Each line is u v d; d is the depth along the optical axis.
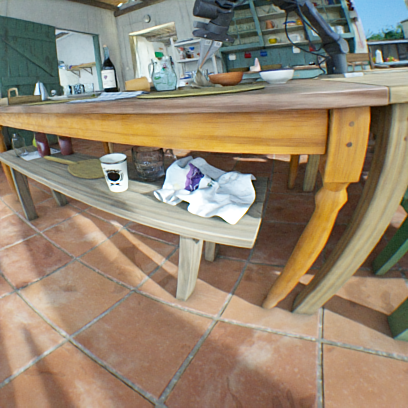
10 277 0.427
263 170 1.217
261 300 0.265
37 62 2.532
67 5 3.061
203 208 0.378
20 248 0.625
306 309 0.157
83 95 1.119
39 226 0.823
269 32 2.322
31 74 2.463
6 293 0.337
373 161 0.189
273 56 2.431
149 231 0.774
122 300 0.366
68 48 5.018
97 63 3.734
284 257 0.426
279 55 2.379
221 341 0.153
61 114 0.587
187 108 0.313
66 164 0.768
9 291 0.350
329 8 1.695
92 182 0.584
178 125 0.368
